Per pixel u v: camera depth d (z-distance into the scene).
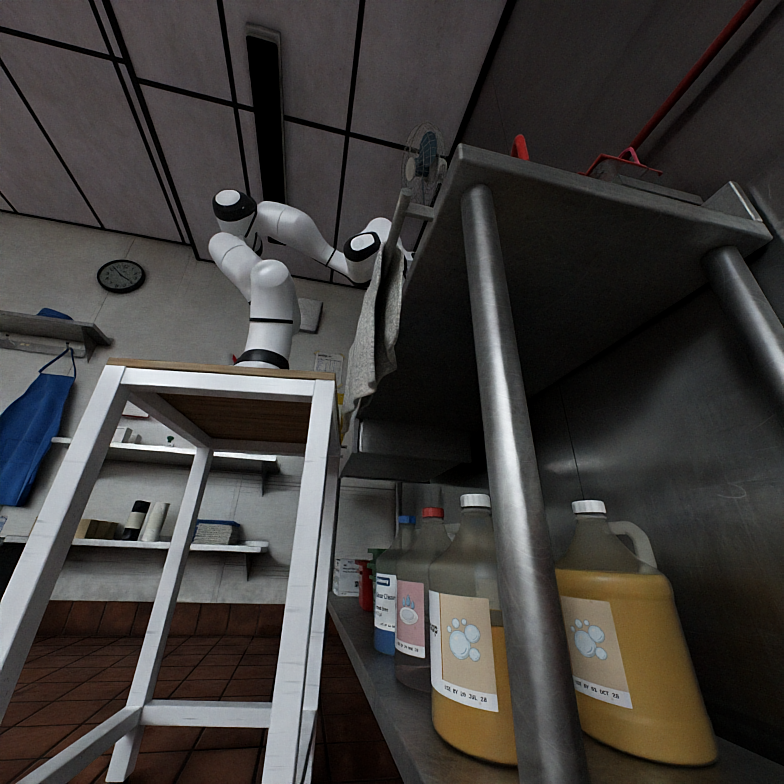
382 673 0.599
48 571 0.453
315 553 0.474
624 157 0.693
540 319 0.625
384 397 0.969
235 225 0.971
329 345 2.677
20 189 2.406
